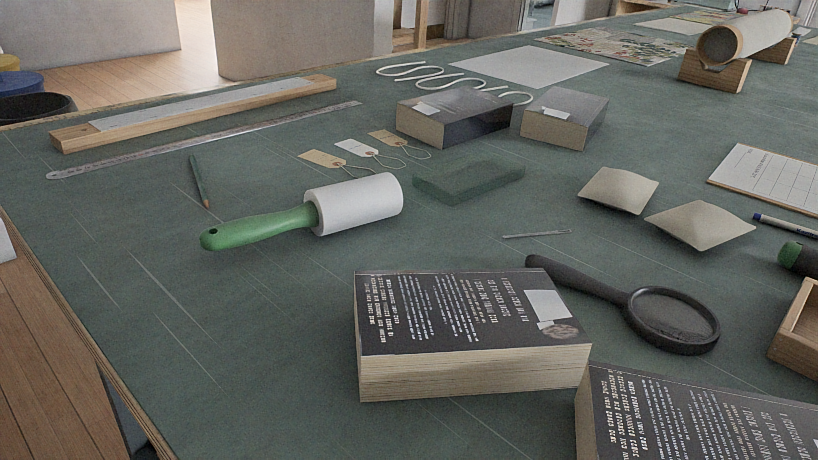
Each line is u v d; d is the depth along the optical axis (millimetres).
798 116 1099
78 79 3902
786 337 440
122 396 411
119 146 755
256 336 444
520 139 873
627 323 487
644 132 943
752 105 1145
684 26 2028
